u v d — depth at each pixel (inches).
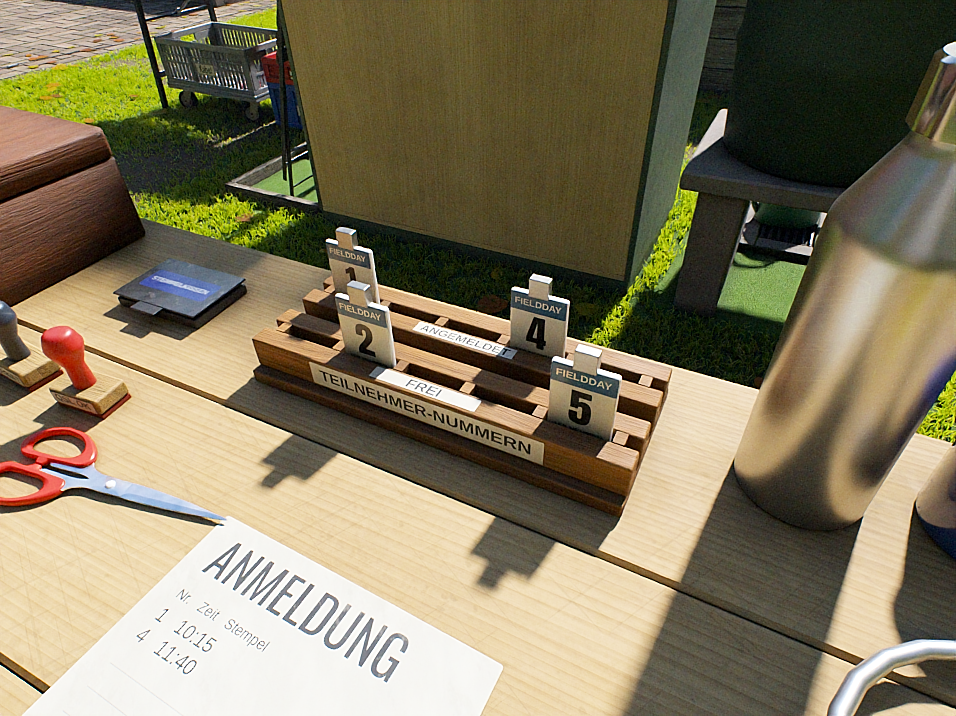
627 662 13.31
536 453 16.62
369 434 18.60
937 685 12.92
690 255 68.99
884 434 13.37
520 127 69.37
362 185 85.00
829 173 58.55
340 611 14.27
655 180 71.14
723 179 61.94
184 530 16.12
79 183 25.18
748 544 15.47
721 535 15.68
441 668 13.25
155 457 18.08
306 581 14.88
